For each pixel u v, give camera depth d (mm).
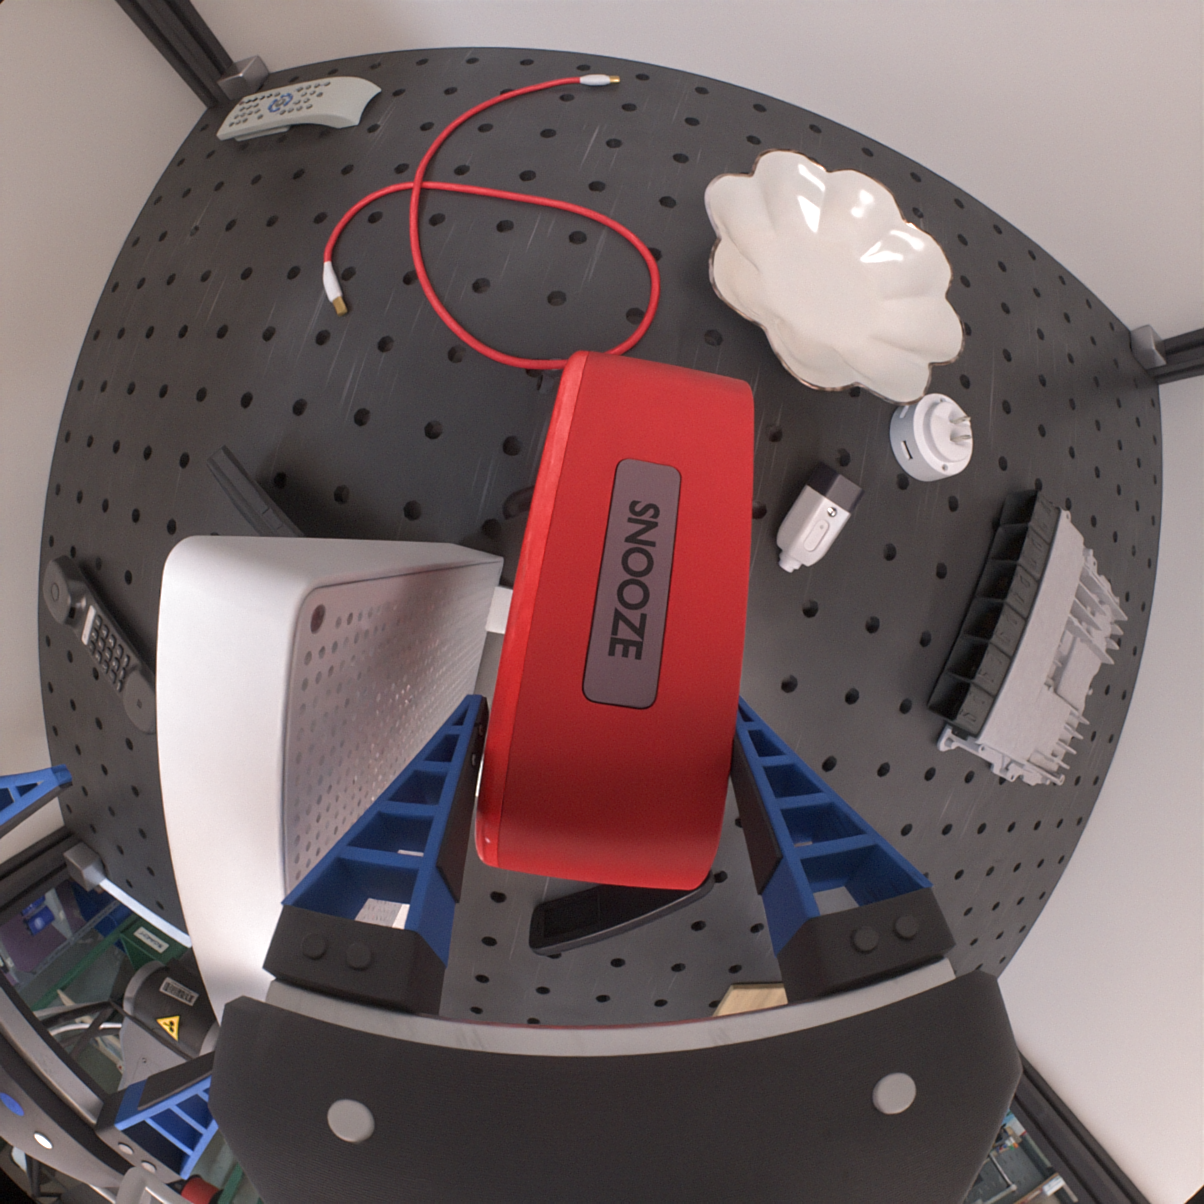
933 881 328
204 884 71
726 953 319
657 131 267
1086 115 119
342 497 289
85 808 277
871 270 273
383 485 279
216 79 191
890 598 303
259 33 167
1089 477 309
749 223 257
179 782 69
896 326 273
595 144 266
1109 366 304
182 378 260
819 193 246
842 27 166
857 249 269
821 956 53
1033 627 269
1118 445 315
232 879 71
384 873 69
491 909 304
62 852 243
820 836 85
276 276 260
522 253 271
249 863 71
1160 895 202
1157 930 183
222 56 173
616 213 272
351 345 270
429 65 247
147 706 252
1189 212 114
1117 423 308
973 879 332
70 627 244
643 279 277
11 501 207
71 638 266
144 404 259
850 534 297
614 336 280
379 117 251
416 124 255
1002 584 296
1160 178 113
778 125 270
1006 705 272
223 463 222
